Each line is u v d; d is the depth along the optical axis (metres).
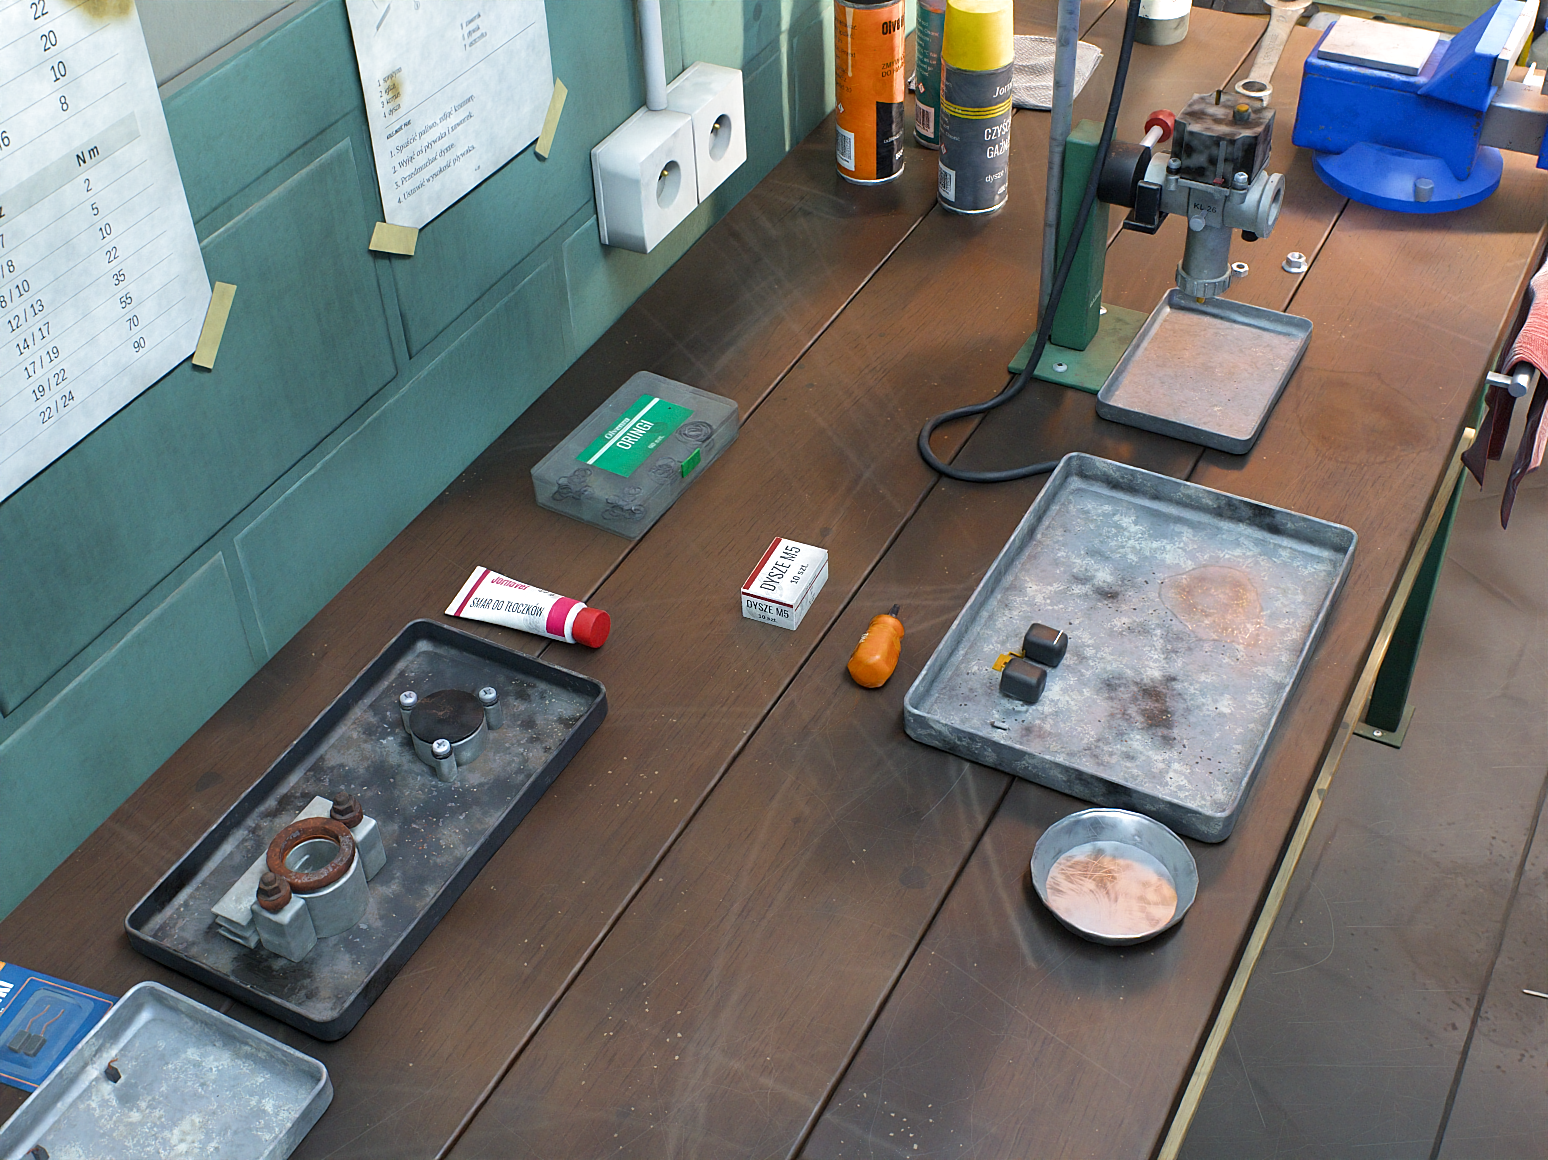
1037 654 1.261
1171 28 1.935
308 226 1.216
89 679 1.157
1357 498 1.392
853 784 1.198
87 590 1.132
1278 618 1.293
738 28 1.658
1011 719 1.231
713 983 1.087
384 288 1.312
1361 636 1.282
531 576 1.360
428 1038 1.066
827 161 1.793
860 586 1.344
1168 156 1.409
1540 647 2.540
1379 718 2.421
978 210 1.706
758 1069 1.043
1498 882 2.246
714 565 1.362
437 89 1.287
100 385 1.087
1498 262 1.621
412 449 1.398
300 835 1.117
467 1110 1.030
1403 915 2.215
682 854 1.160
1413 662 2.340
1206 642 1.278
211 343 1.161
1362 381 1.500
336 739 1.239
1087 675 1.258
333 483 1.323
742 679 1.273
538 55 1.385
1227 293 1.600
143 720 1.214
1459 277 1.606
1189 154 1.358
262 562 1.277
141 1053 1.061
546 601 1.300
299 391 1.257
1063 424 1.472
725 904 1.130
